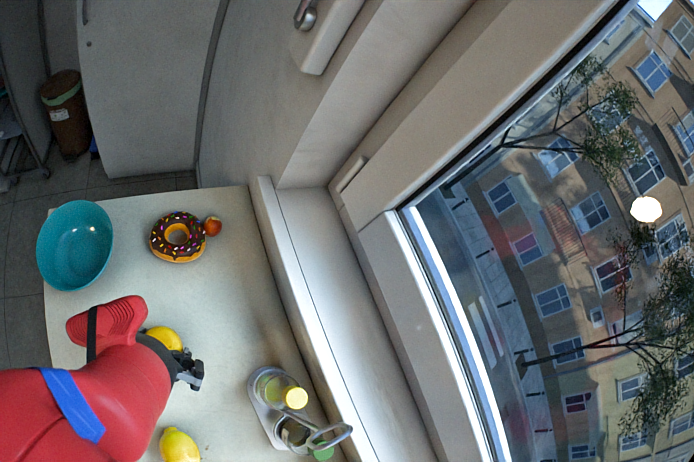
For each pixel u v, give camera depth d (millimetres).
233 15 604
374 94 292
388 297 341
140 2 497
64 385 57
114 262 338
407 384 347
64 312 251
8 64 311
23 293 624
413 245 323
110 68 647
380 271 349
